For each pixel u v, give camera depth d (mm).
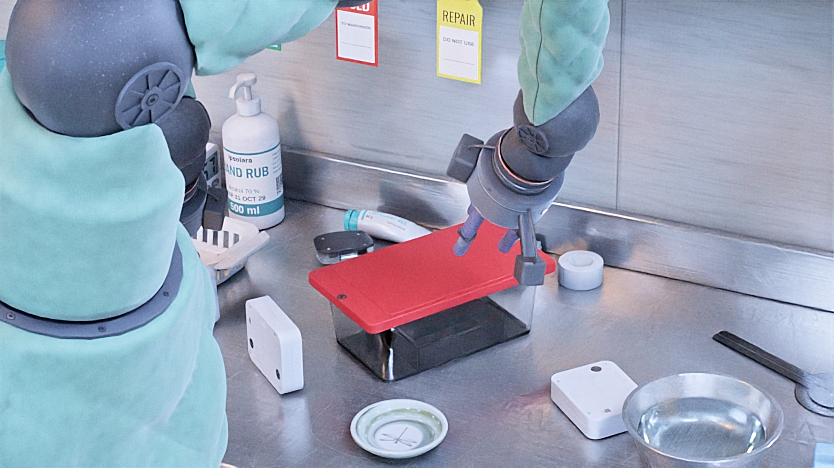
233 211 2075
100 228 1015
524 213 1555
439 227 2063
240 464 1635
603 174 1942
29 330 1048
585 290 1923
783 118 1805
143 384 1107
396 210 2082
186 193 1668
